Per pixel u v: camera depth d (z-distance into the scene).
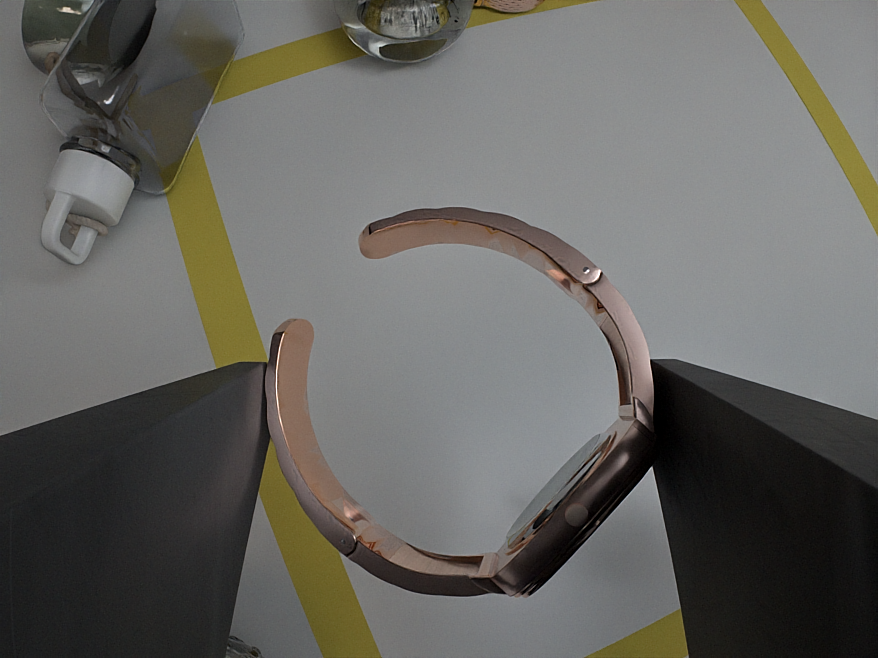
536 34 0.378
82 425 0.066
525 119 0.362
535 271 0.341
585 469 0.095
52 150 0.341
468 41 0.373
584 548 0.310
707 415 0.080
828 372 0.340
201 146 0.346
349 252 0.337
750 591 0.064
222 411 0.089
